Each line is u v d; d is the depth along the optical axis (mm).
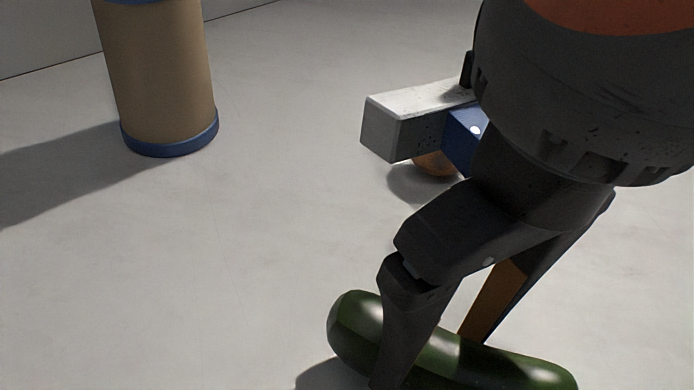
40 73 679
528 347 438
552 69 220
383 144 308
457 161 320
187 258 493
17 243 502
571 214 276
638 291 475
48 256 492
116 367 422
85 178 559
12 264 486
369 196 546
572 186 265
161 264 488
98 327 445
